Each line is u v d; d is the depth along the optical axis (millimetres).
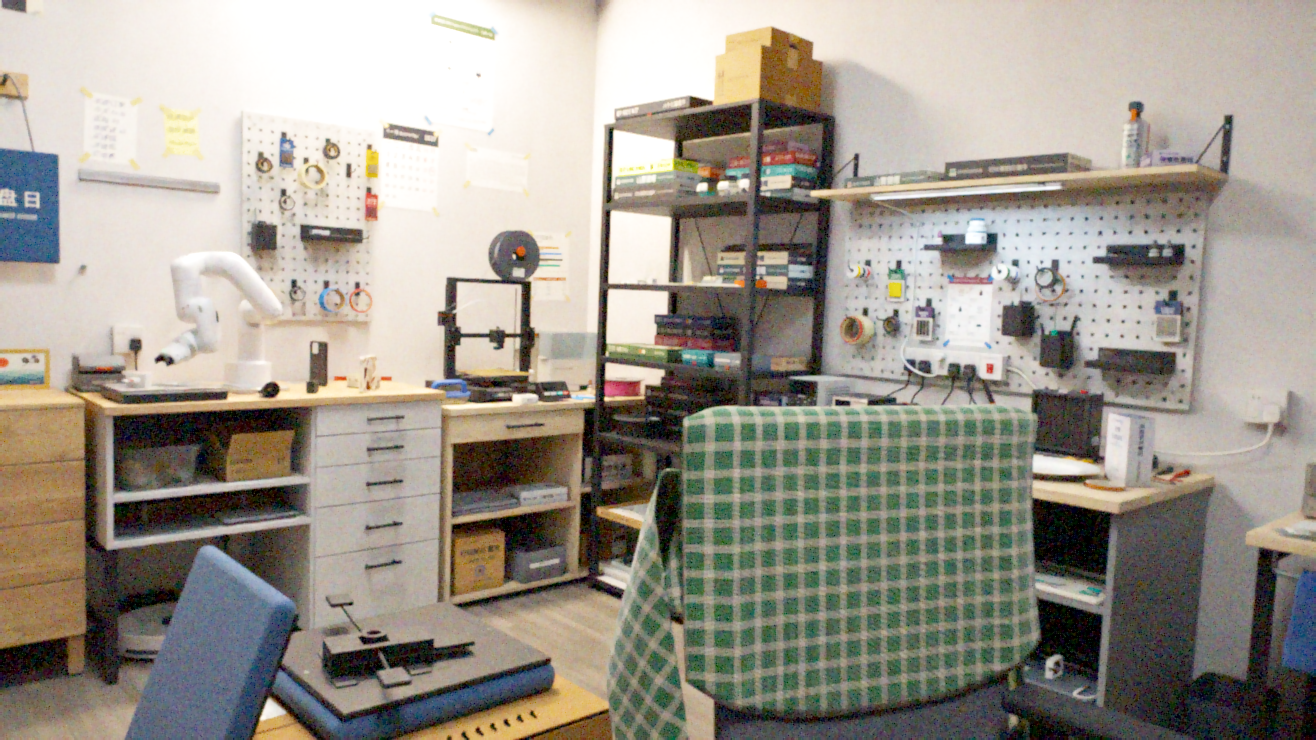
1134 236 2531
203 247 3229
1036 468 2362
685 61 3831
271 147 3330
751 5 3558
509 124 3990
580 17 4185
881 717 1198
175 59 3122
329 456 3011
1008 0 2801
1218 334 2405
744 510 1125
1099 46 2608
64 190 2945
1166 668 2321
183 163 3165
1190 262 2431
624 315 4155
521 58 4002
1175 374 2464
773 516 1142
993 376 2807
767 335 3538
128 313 3094
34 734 2373
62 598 2661
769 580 1138
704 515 1115
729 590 1115
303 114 3415
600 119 4248
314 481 3001
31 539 2599
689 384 3610
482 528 3584
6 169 2795
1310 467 2009
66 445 2636
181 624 1808
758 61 3051
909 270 3051
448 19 3761
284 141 3329
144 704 1800
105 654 2671
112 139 3020
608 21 4189
